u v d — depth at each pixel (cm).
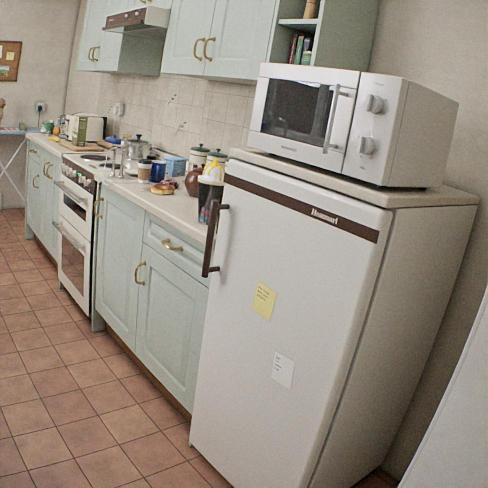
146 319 186.7
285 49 157.3
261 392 127.5
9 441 145.7
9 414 160.0
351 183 99.2
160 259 171.5
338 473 134.8
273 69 113.0
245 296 128.7
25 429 154.9
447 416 72.9
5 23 339.7
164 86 265.3
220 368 141.9
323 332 107.6
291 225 112.5
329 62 143.6
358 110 95.5
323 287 106.4
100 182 196.7
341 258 101.5
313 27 145.4
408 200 97.1
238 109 215.1
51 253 288.0
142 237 181.3
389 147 91.1
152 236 175.9
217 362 142.8
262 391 127.1
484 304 67.5
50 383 186.9
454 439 71.7
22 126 358.2
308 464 115.8
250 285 126.6
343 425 119.6
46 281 282.5
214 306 140.8
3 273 279.8
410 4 139.7
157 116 274.0
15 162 402.1
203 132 238.5
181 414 185.9
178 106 255.0
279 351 120.1
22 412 163.7
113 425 171.3
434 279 124.7
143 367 208.7
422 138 99.6
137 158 256.6
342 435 122.3
